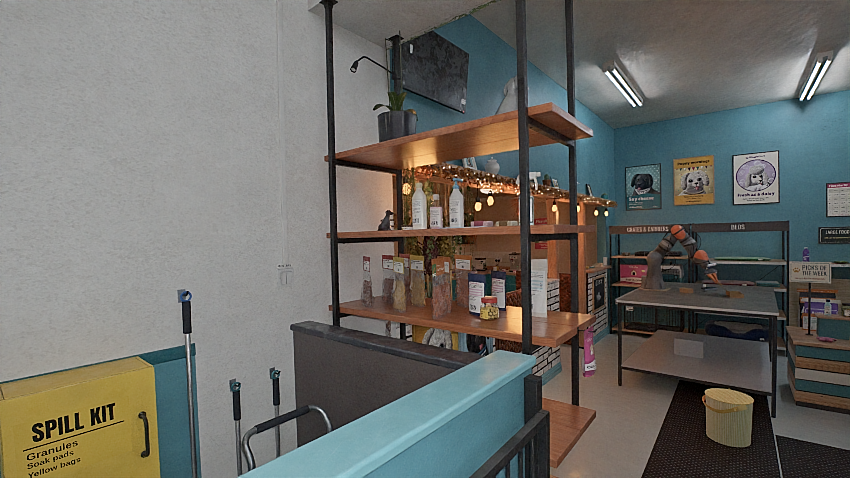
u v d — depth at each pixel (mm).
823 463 2573
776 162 5276
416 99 2560
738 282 5224
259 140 1722
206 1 1543
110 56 1301
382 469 691
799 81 4531
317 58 1959
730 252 5644
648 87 4709
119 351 1322
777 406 3459
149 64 1392
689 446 2868
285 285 1810
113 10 1306
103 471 1136
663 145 6140
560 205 7216
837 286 4908
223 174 1600
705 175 5799
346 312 1853
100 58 1280
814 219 5056
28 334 1143
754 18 3159
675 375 3731
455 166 2644
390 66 2370
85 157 1252
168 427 1436
